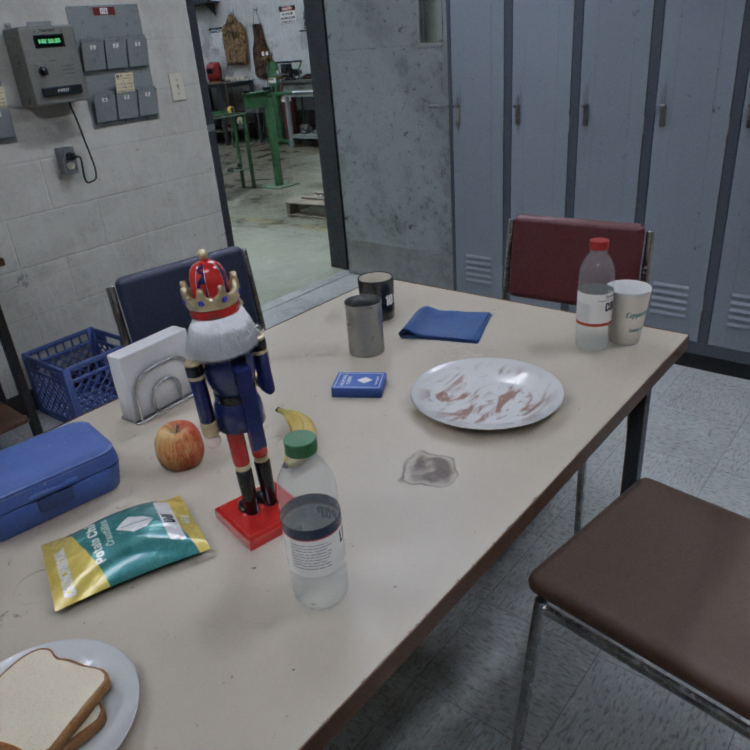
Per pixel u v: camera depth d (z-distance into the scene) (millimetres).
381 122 3686
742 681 950
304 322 1580
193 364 784
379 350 1381
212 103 11548
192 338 776
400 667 1594
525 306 1560
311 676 694
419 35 3321
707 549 1191
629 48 2480
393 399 1211
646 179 2626
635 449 1441
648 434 2395
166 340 1219
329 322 1567
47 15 2601
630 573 1155
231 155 9638
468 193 3163
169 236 3252
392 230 3933
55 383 2696
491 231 3164
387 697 1523
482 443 1060
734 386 2649
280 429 1148
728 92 2334
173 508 930
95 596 823
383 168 3800
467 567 818
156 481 1037
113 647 726
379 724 1464
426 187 3653
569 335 1397
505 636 1651
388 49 3475
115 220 3021
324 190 4244
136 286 1711
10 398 2843
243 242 5222
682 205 2578
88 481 985
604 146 2679
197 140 3245
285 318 3695
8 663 719
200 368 791
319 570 740
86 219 2917
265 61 10446
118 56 2824
